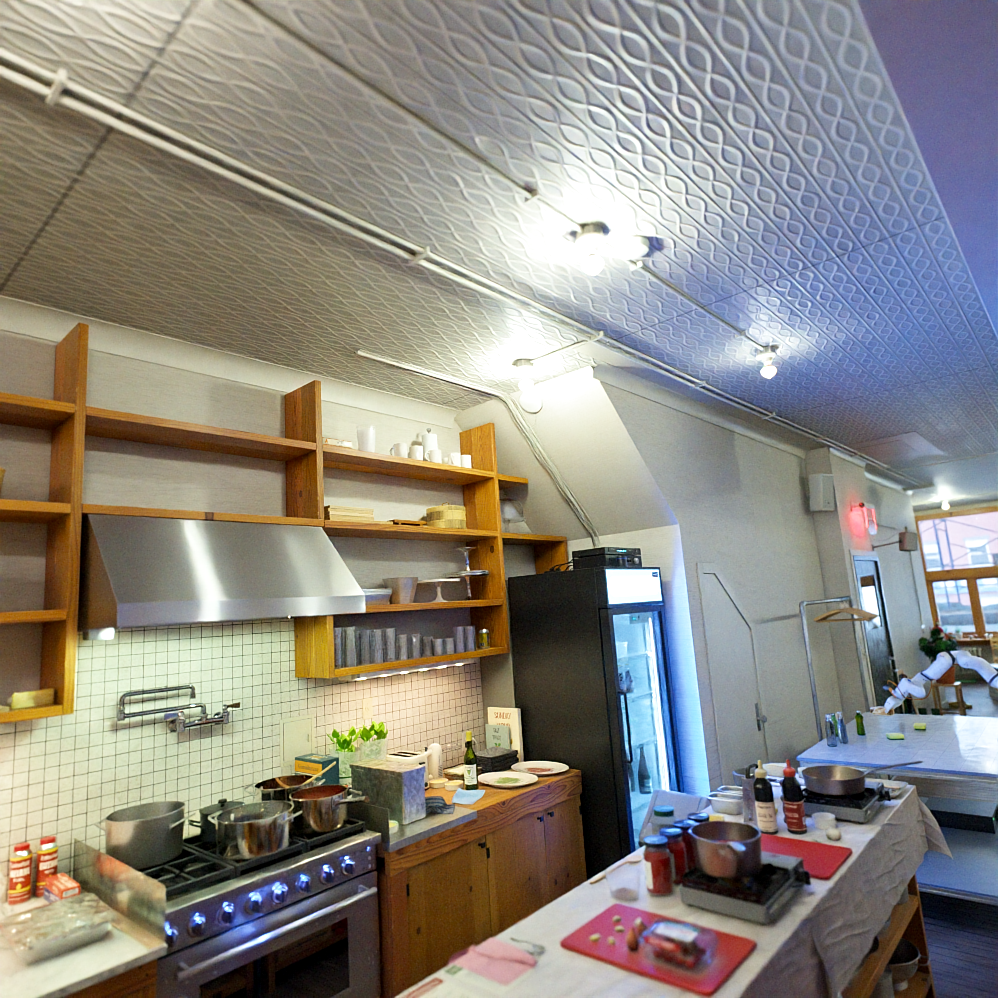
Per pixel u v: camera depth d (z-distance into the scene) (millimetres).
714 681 4447
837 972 2051
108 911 2168
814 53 1770
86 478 2921
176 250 2470
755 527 5494
